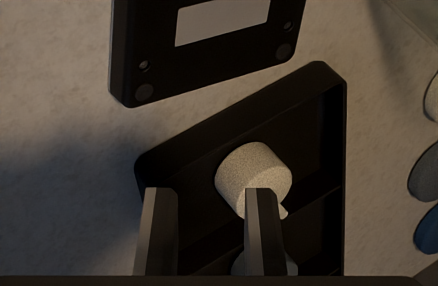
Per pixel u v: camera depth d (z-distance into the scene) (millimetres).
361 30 520
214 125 484
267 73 496
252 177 497
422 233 724
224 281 189
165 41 410
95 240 503
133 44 400
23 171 437
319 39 503
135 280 189
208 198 534
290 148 550
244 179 499
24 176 439
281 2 438
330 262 651
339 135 539
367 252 710
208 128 483
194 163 469
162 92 430
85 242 499
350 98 558
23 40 387
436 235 725
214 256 547
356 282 189
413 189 666
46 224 471
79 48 407
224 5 417
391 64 560
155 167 468
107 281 189
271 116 484
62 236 484
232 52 441
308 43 500
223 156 516
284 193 519
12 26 379
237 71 452
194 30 416
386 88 575
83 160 456
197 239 555
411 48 562
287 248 627
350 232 672
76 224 485
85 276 190
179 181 507
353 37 520
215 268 589
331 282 189
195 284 188
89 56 414
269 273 211
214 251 550
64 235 485
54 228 477
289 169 514
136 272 211
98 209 487
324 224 631
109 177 476
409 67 574
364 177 631
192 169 507
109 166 470
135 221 513
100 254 514
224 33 429
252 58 452
